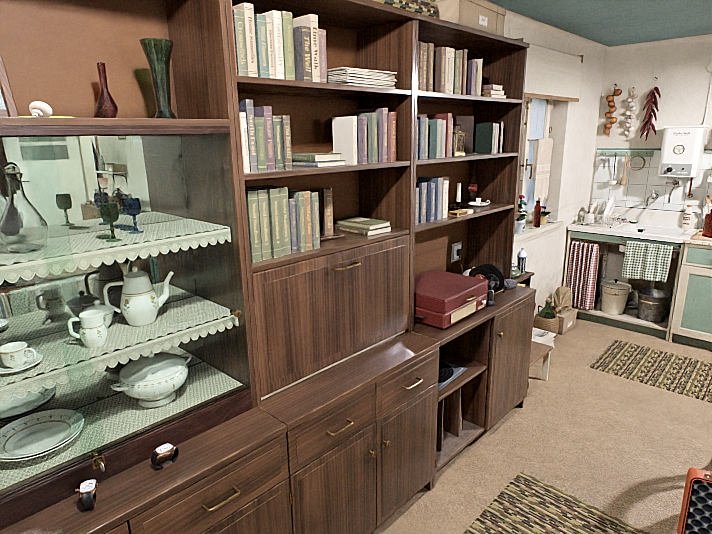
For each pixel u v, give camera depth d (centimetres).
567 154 407.5
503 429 282.2
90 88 138.8
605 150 445.3
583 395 317.1
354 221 209.2
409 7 194.8
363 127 186.0
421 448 217.6
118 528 118.4
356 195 226.2
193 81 147.7
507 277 292.2
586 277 429.7
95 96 140.1
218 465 136.8
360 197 227.0
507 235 286.7
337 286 183.0
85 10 134.7
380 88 182.5
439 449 249.0
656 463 251.2
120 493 125.2
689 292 376.8
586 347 387.4
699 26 347.4
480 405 265.5
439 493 232.9
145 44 147.6
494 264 296.4
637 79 418.7
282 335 167.2
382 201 218.2
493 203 284.6
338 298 184.5
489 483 239.0
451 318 226.4
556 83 354.3
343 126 185.1
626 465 250.1
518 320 271.4
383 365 192.2
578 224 440.8
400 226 213.9
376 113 190.4
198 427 148.9
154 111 152.9
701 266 367.3
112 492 125.6
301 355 175.4
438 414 244.6
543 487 235.0
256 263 158.9
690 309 378.6
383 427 193.1
